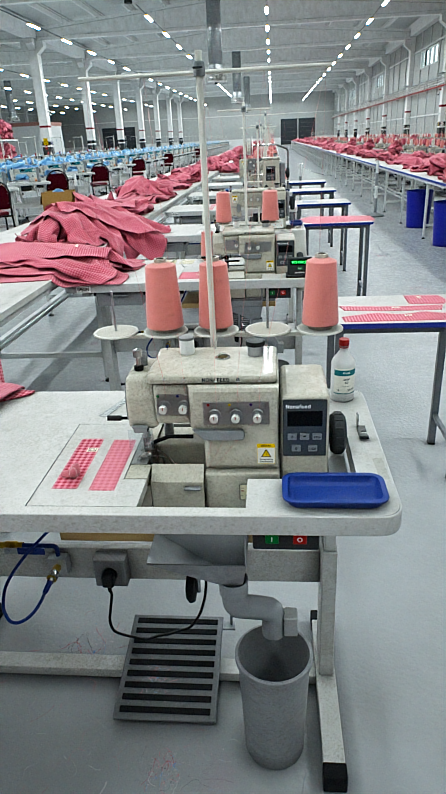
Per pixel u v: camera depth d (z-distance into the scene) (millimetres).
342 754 1342
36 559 1542
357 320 2201
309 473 1074
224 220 2951
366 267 4759
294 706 1279
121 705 1482
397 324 2162
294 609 1263
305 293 1285
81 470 1162
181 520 1014
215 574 1107
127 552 1507
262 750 1342
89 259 2865
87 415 1401
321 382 1131
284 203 3968
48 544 1500
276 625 1241
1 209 8770
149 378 1099
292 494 1043
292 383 1132
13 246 2946
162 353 1206
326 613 1454
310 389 1101
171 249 4026
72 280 2711
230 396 1086
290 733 1314
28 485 1122
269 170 5151
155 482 1146
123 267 2955
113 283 2694
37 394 1534
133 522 1024
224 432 1104
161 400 1121
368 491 1042
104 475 1140
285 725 1295
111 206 4677
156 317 1307
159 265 1276
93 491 1093
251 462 1140
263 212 2935
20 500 1076
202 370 1107
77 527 1038
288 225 4193
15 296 2387
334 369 1378
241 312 2747
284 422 1100
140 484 1108
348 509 1004
